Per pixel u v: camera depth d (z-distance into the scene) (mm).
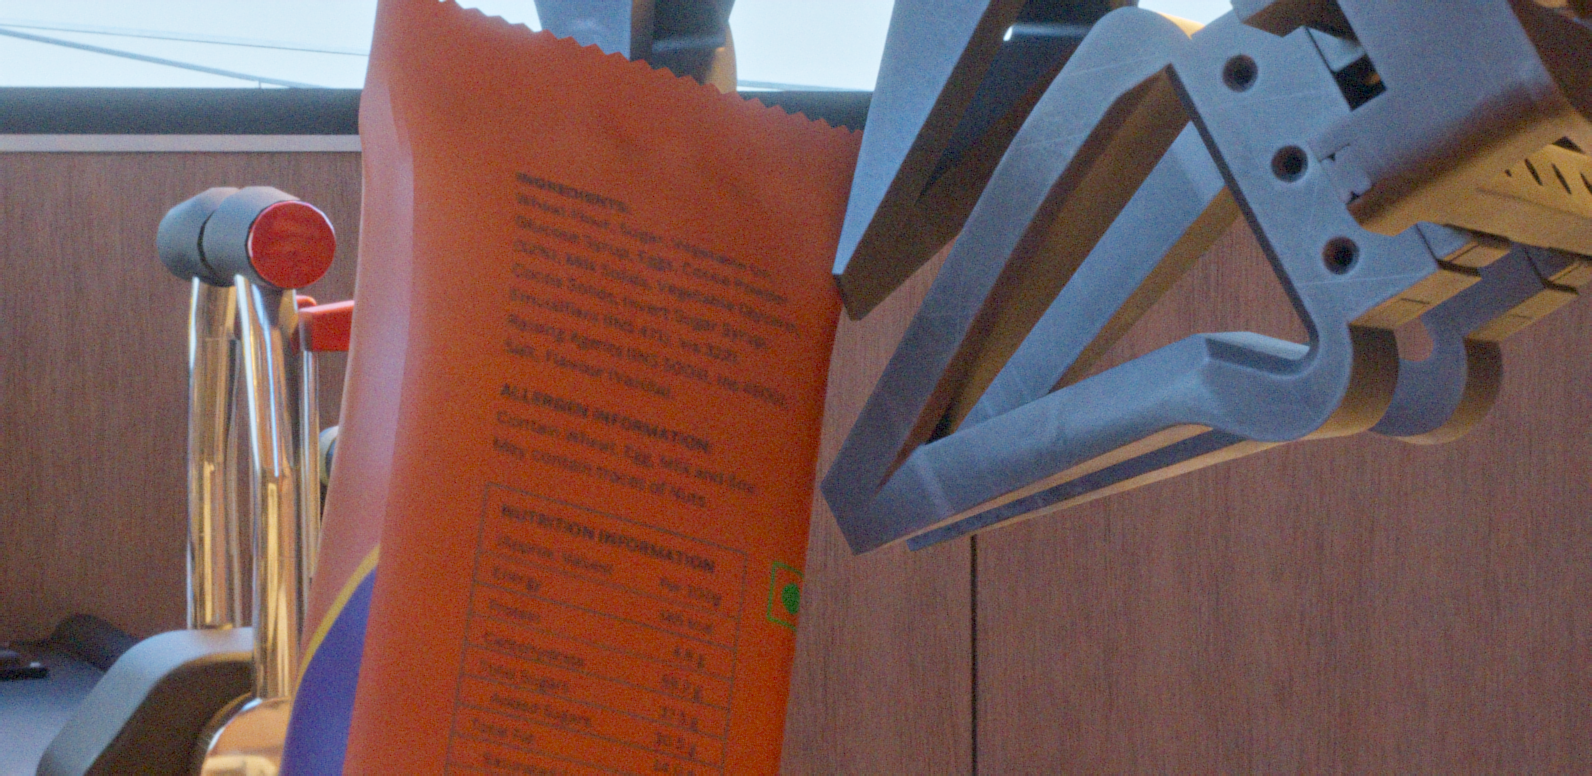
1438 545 2216
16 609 1917
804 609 2073
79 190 1919
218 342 1181
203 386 1185
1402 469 2205
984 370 458
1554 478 2242
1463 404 470
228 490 1194
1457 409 468
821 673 2078
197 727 1120
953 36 535
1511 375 2228
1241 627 2171
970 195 547
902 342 458
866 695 2089
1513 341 2228
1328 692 2194
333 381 1971
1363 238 419
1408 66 377
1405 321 436
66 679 1757
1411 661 2213
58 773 1133
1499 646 2234
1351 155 379
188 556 1196
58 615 1925
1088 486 481
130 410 1933
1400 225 389
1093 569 2135
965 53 534
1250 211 425
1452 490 2218
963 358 453
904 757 2099
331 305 1127
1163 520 2150
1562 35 393
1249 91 425
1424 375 468
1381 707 2207
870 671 2089
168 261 1197
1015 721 2122
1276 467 2175
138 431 1935
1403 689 2212
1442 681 2221
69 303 1920
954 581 2105
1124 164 443
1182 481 2153
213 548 1192
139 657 1156
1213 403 428
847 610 2082
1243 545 2169
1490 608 2231
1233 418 427
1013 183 441
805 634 2074
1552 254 463
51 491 1921
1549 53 379
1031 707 2126
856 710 2087
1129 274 481
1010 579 2117
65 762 1133
